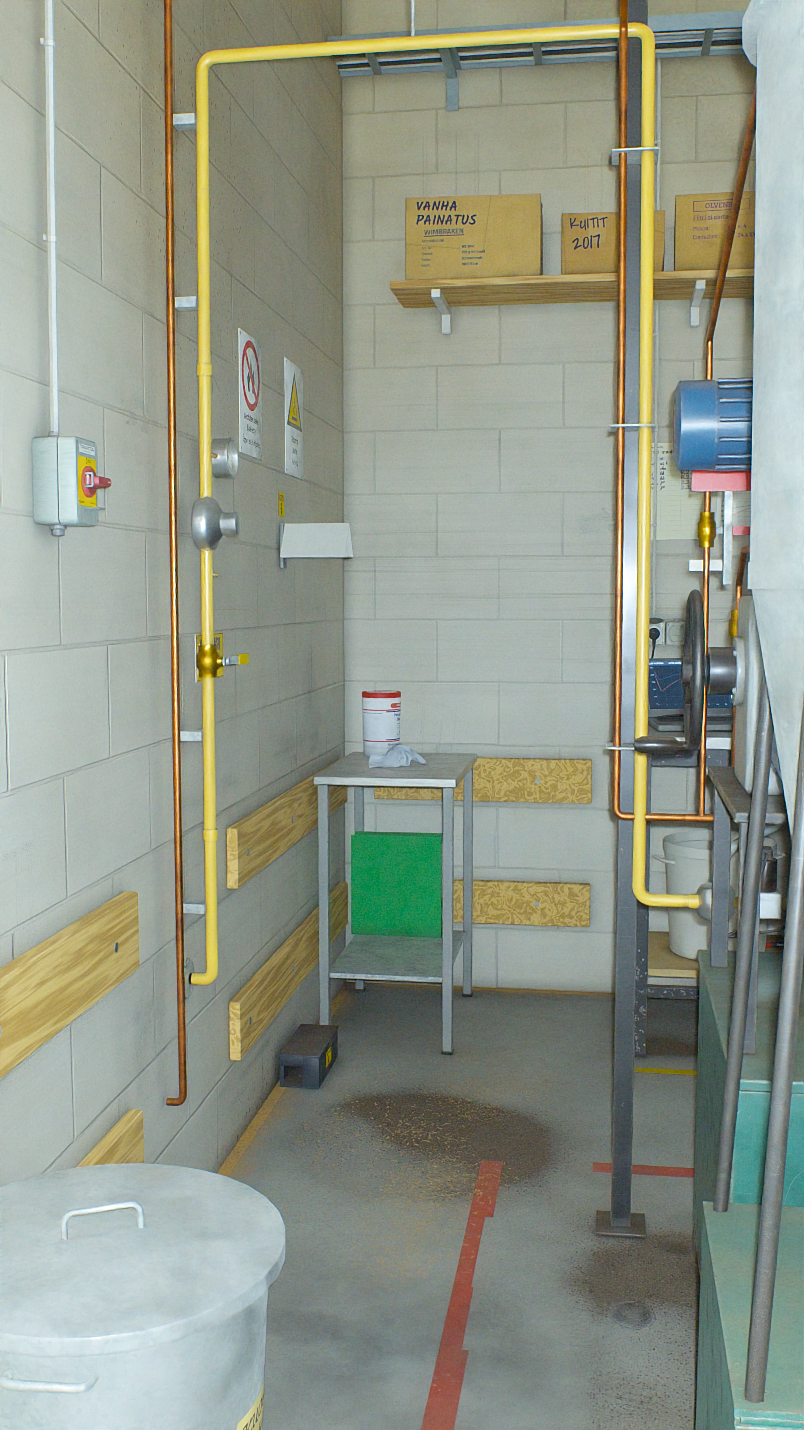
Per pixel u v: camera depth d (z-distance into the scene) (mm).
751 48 1399
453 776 3704
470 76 4124
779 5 1280
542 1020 4036
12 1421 1402
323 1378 2174
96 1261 1501
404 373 4240
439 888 4159
